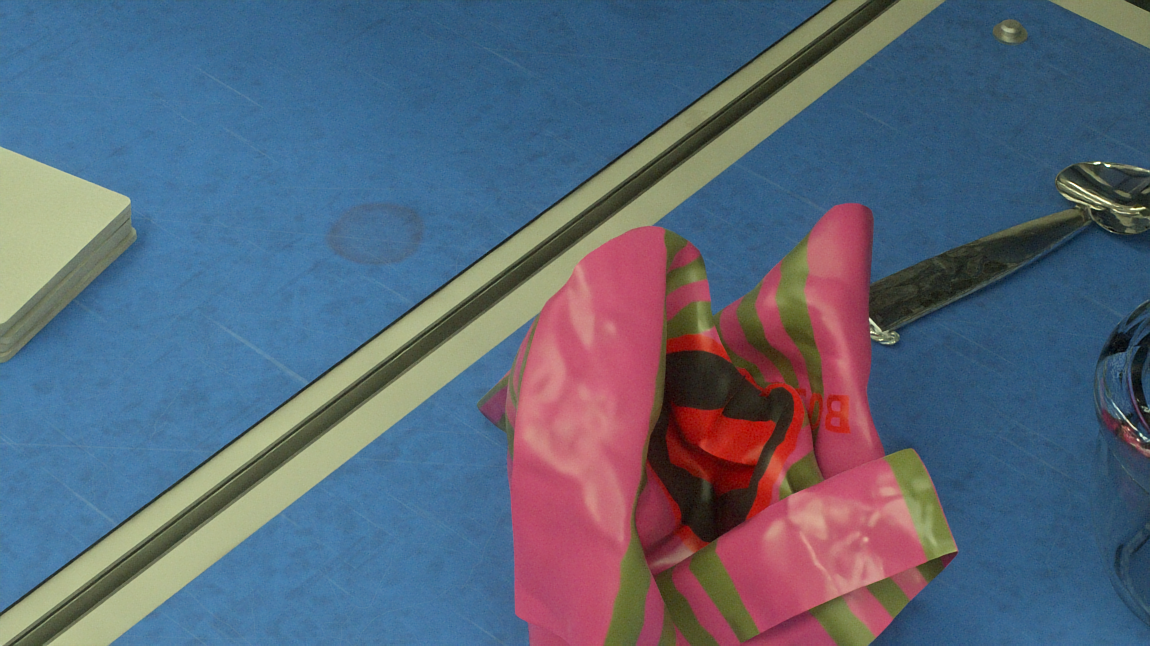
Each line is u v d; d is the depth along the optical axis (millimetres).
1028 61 830
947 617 639
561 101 804
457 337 719
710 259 746
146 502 663
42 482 667
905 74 822
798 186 774
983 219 765
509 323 725
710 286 737
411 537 656
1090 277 745
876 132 797
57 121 790
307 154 780
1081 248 756
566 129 793
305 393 700
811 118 802
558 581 579
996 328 726
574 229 763
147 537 655
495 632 632
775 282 646
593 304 589
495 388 663
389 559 650
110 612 635
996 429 694
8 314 695
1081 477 680
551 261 746
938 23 846
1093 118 807
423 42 828
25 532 652
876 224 761
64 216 729
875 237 756
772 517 593
